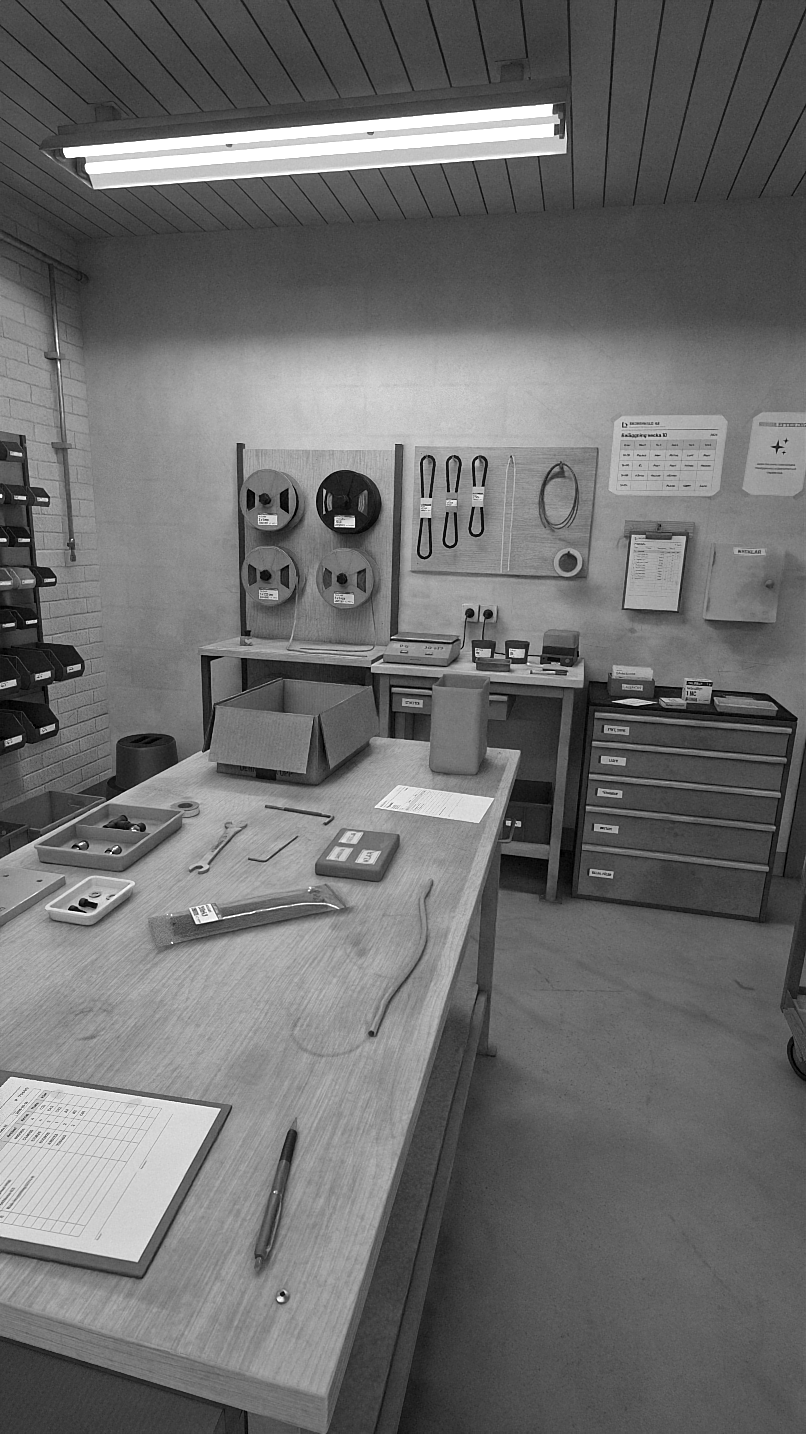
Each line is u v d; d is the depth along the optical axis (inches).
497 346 117.22
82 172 92.54
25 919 38.78
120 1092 26.87
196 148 89.59
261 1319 19.42
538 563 122.92
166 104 86.99
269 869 45.54
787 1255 58.07
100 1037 29.98
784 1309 53.92
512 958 98.28
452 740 64.56
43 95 86.02
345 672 133.99
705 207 106.74
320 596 131.75
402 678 111.48
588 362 114.81
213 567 136.78
